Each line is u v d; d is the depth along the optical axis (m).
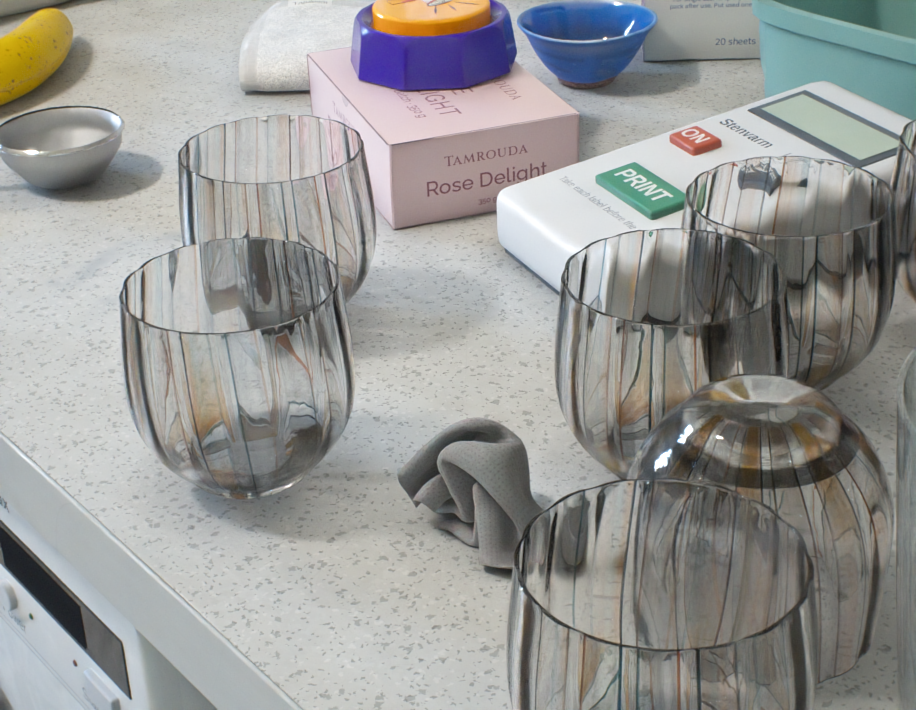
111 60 1.077
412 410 0.682
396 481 0.637
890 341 0.716
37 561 0.781
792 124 0.802
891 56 0.845
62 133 0.924
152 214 0.864
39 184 0.886
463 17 0.876
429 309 0.759
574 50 0.967
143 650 0.709
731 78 1.003
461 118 0.841
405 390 0.696
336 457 0.653
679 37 1.025
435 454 0.597
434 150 0.823
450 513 0.617
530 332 0.736
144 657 0.711
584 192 0.774
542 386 0.695
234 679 0.560
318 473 0.644
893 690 0.524
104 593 0.639
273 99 1.005
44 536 0.675
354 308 0.763
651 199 0.750
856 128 0.789
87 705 0.794
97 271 0.808
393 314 0.756
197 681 0.589
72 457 0.662
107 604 0.724
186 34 1.118
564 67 0.982
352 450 0.657
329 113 0.913
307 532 0.610
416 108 0.856
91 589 0.734
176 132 0.963
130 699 0.738
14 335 0.753
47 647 0.816
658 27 1.023
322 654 0.549
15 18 1.160
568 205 0.765
